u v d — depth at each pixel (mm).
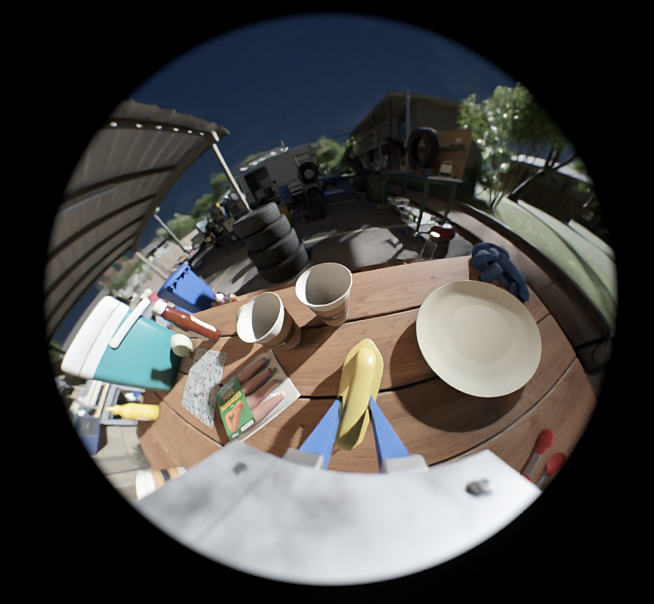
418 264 296
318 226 2476
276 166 3503
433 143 659
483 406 89
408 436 110
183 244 5903
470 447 63
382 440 50
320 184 4410
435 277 259
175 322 185
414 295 247
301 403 175
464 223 1438
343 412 102
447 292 209
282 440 137
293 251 1422
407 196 2723
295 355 231
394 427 124
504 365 100
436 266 278
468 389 104
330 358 215
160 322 700
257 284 1703
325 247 1842
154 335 211
